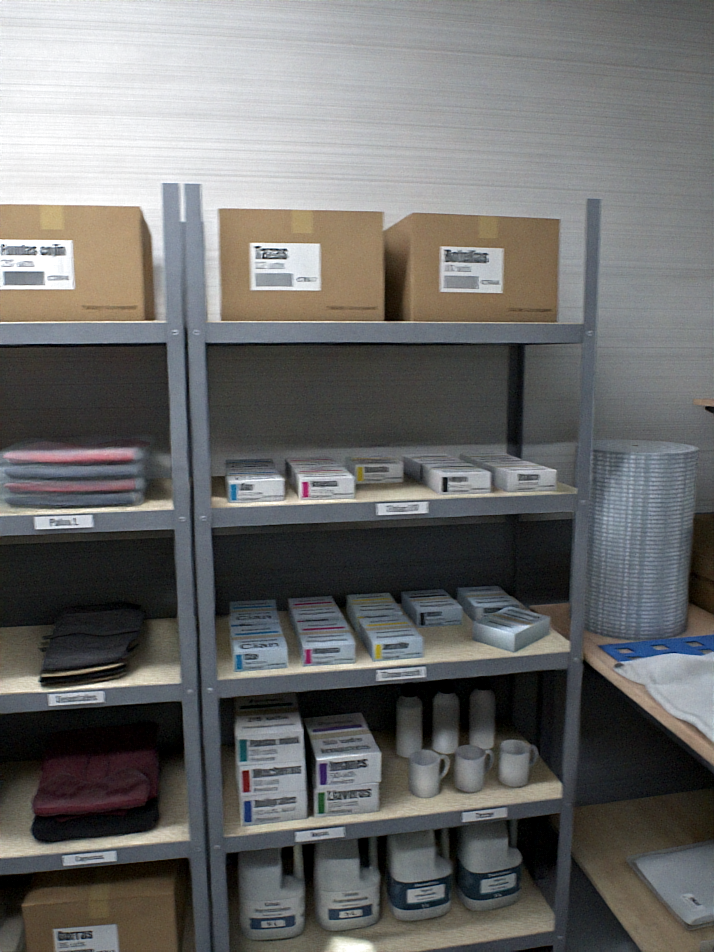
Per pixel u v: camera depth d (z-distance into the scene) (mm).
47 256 1537
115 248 1561
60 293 1553
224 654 1846
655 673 1663
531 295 1739
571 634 1845
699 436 2336
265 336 1610
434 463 1962
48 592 2049
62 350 1964
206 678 1695
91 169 1911
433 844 1991
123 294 1578
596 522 1987
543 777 2007
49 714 2099
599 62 2105
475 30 2030
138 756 1915
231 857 2263
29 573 2032
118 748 1945
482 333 1695
